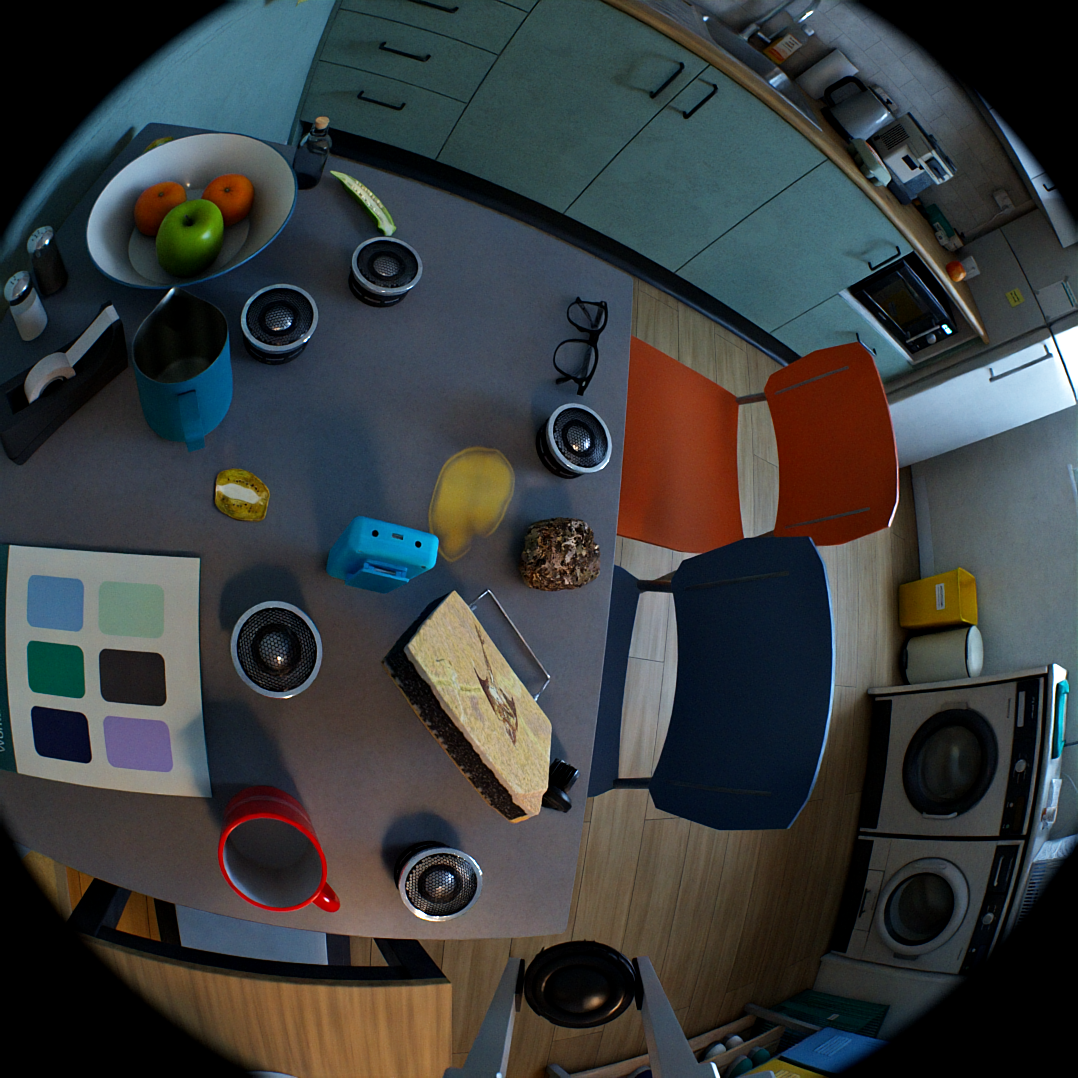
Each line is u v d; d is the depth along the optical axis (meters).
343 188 0.543
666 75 0.997
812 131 1.037
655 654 1.527
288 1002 0.340
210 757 0.374
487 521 0.545
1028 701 1.352
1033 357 1.420
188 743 0.363
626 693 1.456
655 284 1.882
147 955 0.291
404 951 0.486
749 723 0.706
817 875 1.703
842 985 1.486
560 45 0.949
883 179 1.138
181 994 0.286
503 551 0.547
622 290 0.713
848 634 2.021
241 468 0.440
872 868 1.704
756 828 0.610
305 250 0.507
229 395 0.419
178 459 0.412
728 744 0.718
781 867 1.614
